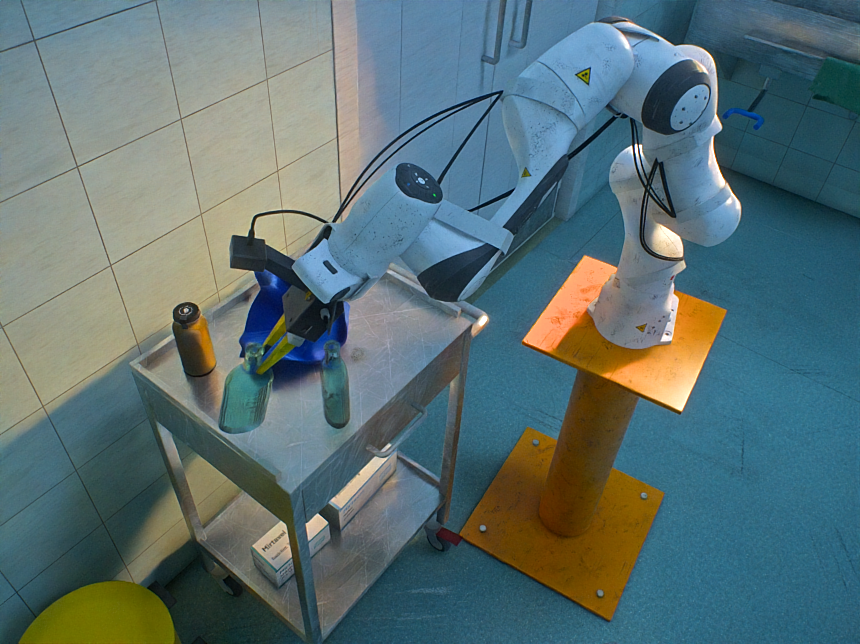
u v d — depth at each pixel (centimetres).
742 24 262.9
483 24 196.3
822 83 251.0
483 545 199.6
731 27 265.8
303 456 118.1
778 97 315.1
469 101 99.4
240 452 117.0
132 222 126.4
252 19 127.0
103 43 107.1
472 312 150.4
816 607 192.2
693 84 96.0
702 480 219.3
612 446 173.7
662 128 99.9
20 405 125.3
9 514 134.7
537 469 218.1
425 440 225.5
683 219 123.9
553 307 157.7
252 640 180.0
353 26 147.9
